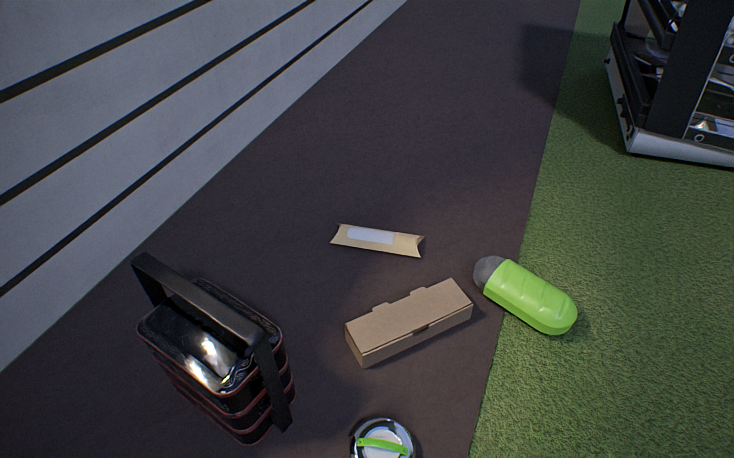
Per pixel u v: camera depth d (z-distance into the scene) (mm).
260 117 1435
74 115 850
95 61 859
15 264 826
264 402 720
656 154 1362
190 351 653
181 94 1090
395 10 2285
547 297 904
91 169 917
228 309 605
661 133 1301
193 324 674
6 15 703
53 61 787
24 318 872
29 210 821
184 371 655
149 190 1081
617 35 1646
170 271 650
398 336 864
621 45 1570
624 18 1721
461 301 925
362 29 1974
